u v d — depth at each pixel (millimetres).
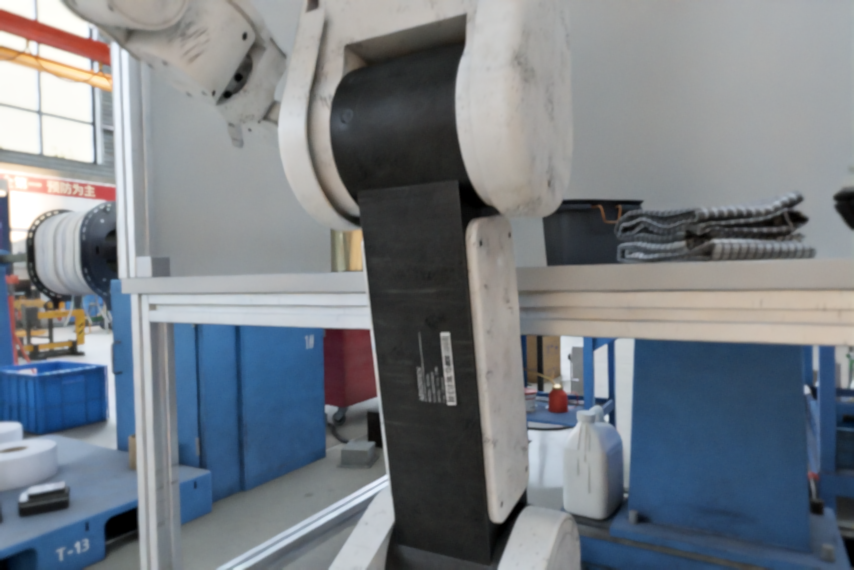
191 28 503
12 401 3107
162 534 964
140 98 960
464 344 467
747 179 1232
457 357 473
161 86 1031
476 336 467
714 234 608
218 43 515
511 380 522
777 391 1356
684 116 1290
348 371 2999
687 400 1454
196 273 1092
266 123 612
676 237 640
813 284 472
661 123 1315
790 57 1185
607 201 1166
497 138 396
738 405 1397
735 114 1239
